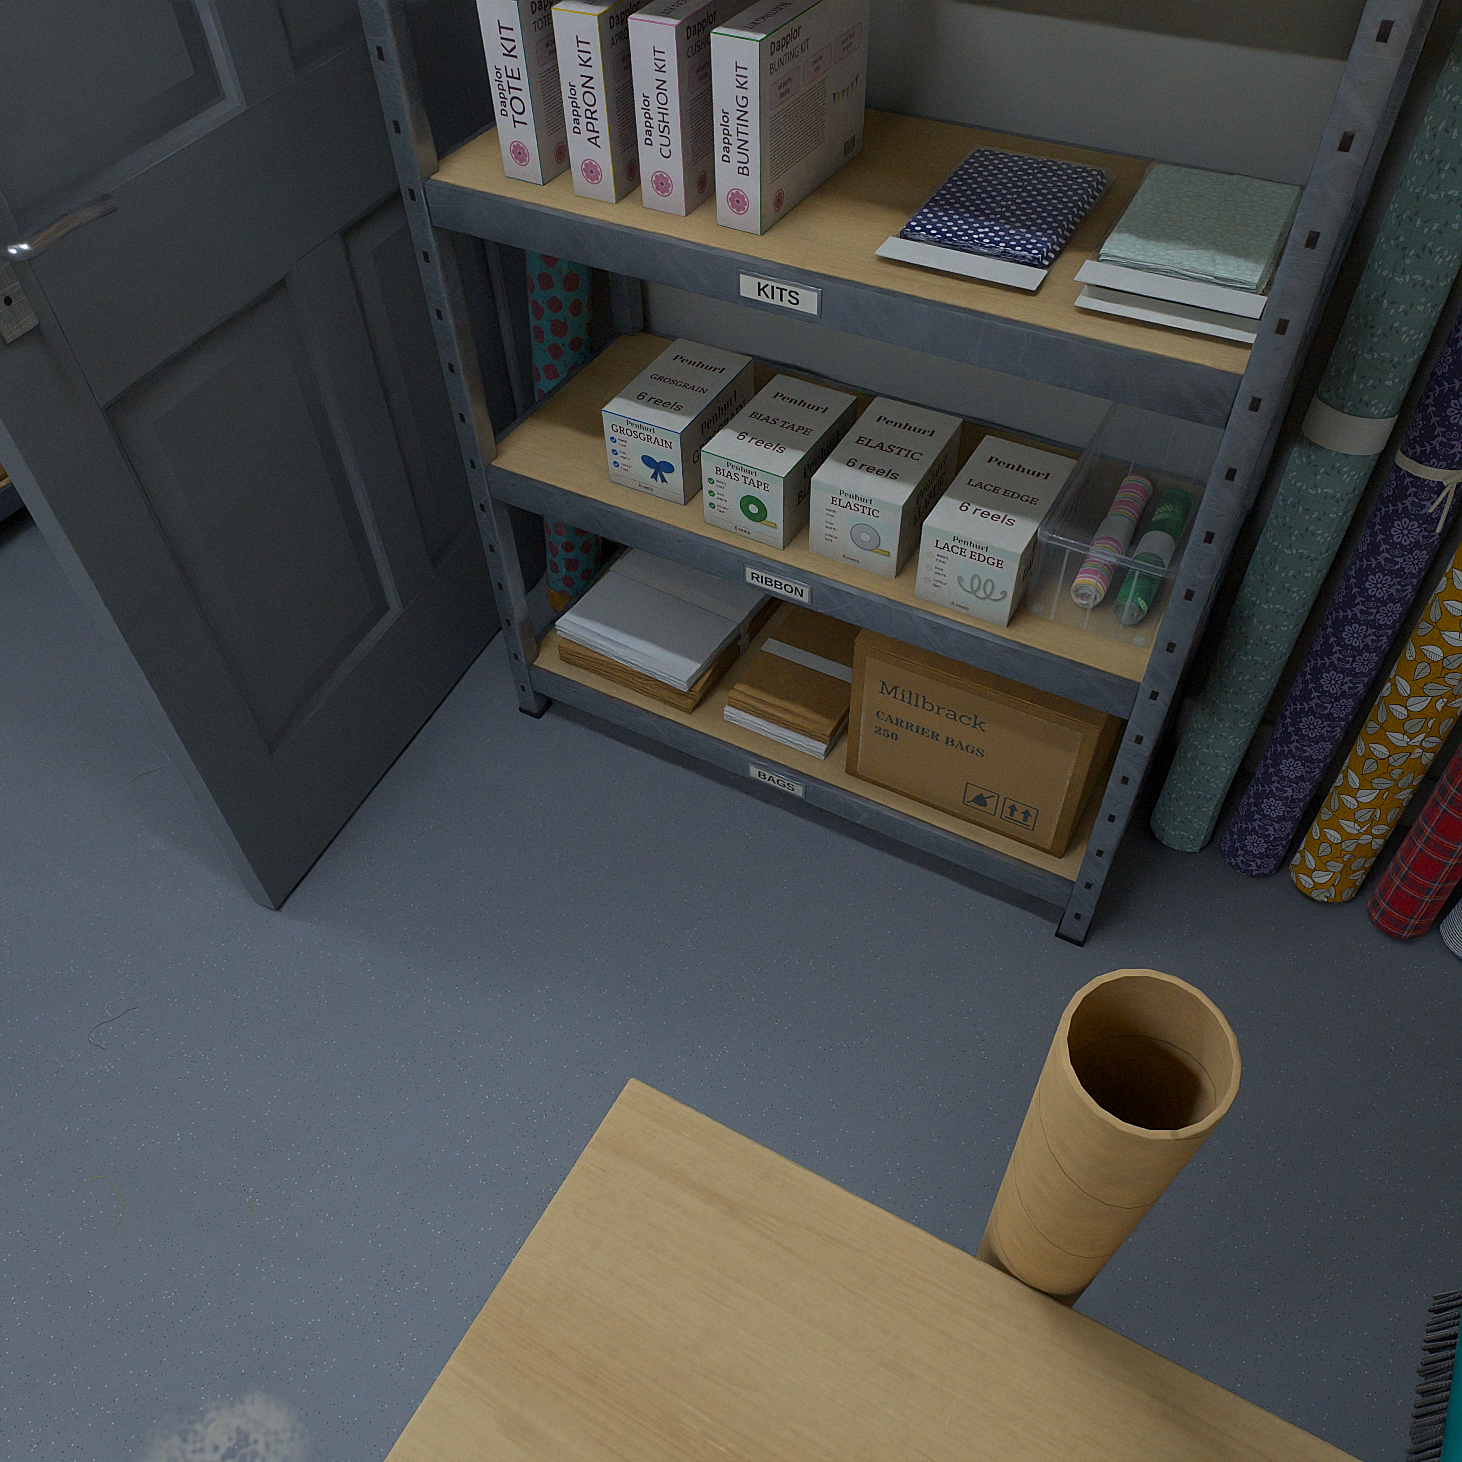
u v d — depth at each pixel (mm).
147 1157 1565
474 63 1684
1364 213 1340
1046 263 1204
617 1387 577
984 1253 660
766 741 1859
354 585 1769
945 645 1469
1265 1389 1352
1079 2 1339
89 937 1793
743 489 1508
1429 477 1353
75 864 1884
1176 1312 1408
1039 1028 1655
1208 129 1361
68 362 1214
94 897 1841
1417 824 1632
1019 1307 597
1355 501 1429
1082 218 1281
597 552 2158
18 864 1887
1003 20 1390
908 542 1501
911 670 1589
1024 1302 598
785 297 1242
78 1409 1369
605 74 1234
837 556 1524
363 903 1821
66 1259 1481
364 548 1777
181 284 1319
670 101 1221
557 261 1782
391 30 1266
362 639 1839
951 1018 1668
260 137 1364
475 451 1661
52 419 1215
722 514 1559
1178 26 1308
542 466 1680
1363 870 1715
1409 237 1231
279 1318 1429
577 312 1842
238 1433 1349
